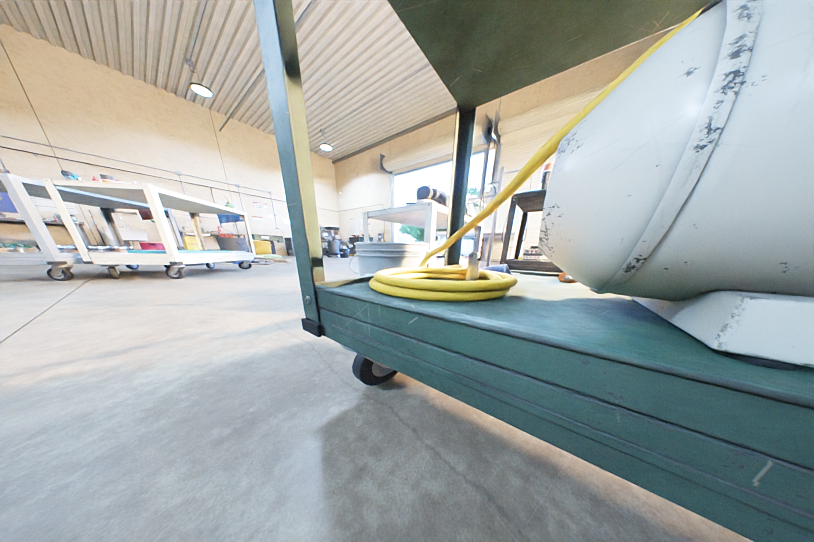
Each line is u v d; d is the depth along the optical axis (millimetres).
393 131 6180
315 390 351
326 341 539
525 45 359
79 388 347
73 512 186
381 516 186
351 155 7464
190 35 3464
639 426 103
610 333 148
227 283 1398
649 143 101
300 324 658
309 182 268
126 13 3165
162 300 926
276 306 860
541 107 3820
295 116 240
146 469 222
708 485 92
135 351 472
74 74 3865
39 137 3738
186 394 337
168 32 3429
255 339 544
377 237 7831
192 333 576
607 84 3283
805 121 73
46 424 276
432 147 5160
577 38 346
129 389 346
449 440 262
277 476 218
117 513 185
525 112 3975
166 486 207
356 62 3892
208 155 5462
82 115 4008
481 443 259
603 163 121
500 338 135
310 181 269
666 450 99
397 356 201
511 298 256
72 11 3121
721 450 88
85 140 4086
